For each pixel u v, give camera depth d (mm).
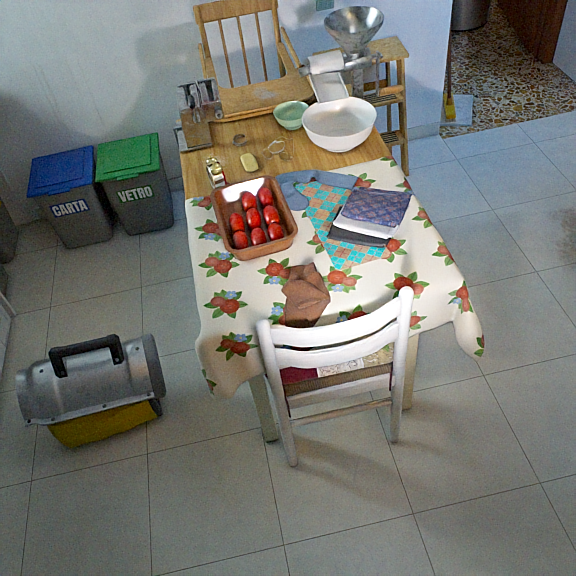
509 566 1717
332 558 1790
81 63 2575
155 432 2162
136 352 2011
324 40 2711
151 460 2087
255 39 2646
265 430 2017
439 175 2977
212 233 1744
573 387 2084
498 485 1881
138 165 2665
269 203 1758
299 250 1651
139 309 2593
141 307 2599
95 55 2561
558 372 2132
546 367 2152
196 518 1925
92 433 2077
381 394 2157
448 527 1812
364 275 1557
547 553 1729
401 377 1704
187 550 1858
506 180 2889
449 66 3138
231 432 2124
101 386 1962
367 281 1541
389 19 2698
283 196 1732
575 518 1786
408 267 1557
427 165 3044
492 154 3042
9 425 2259
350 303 1493
